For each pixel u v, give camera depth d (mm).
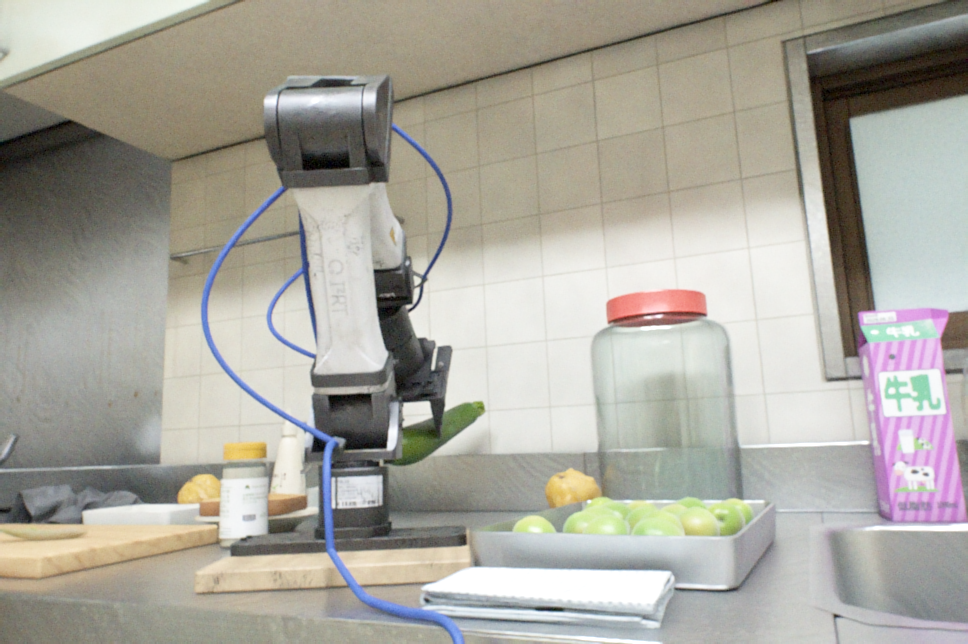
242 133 1353
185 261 1409
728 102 1014
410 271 815
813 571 513
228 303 1353
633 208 1050
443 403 902
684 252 1009
